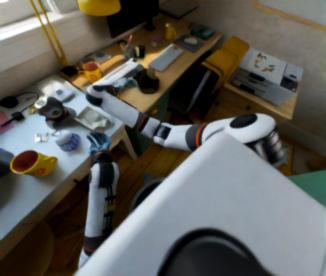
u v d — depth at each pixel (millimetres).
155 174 1301
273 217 124
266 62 1044
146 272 100
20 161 491
